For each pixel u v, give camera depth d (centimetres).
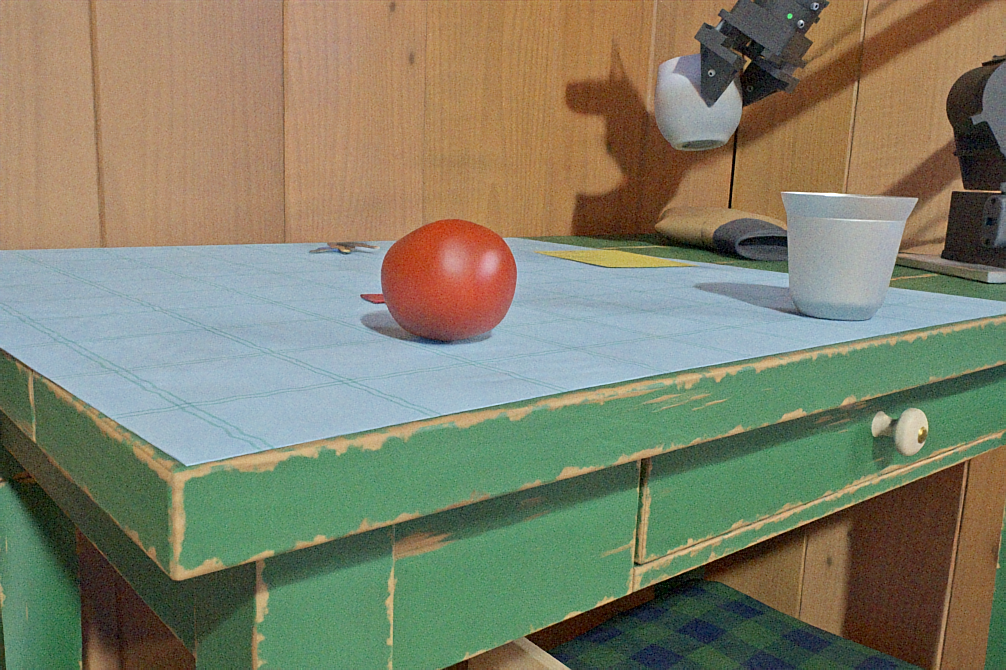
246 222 90.2
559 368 38.8
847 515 129.6
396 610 37.4
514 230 112.8
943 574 119.8
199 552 25.6
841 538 130.7
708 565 149.8
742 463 51.7
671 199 131.0
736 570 145.5
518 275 70.8
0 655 72.4
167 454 26.1
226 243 89.2
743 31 81.1
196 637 37.1
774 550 139.6
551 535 42.7
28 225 77.7
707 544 51.3
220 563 26.1
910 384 52.4
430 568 38.2
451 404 32.3
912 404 64.3
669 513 48.1
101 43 78.9
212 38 84.9
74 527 72.2
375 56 96.2
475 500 32.1
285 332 44.1
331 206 95.9
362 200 98.2
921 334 52.3
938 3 113.7
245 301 53.0
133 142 82.0
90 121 79.4
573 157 117.2
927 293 69.8
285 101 90.9
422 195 103.2
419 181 102.5
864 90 122.0
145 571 44.0
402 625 37.8
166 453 26.2
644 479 46.5
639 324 50.7
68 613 73.2
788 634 109.6
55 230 79.1
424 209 103.8
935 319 56.8
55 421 33.6
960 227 88.1
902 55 117.7
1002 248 82.3
